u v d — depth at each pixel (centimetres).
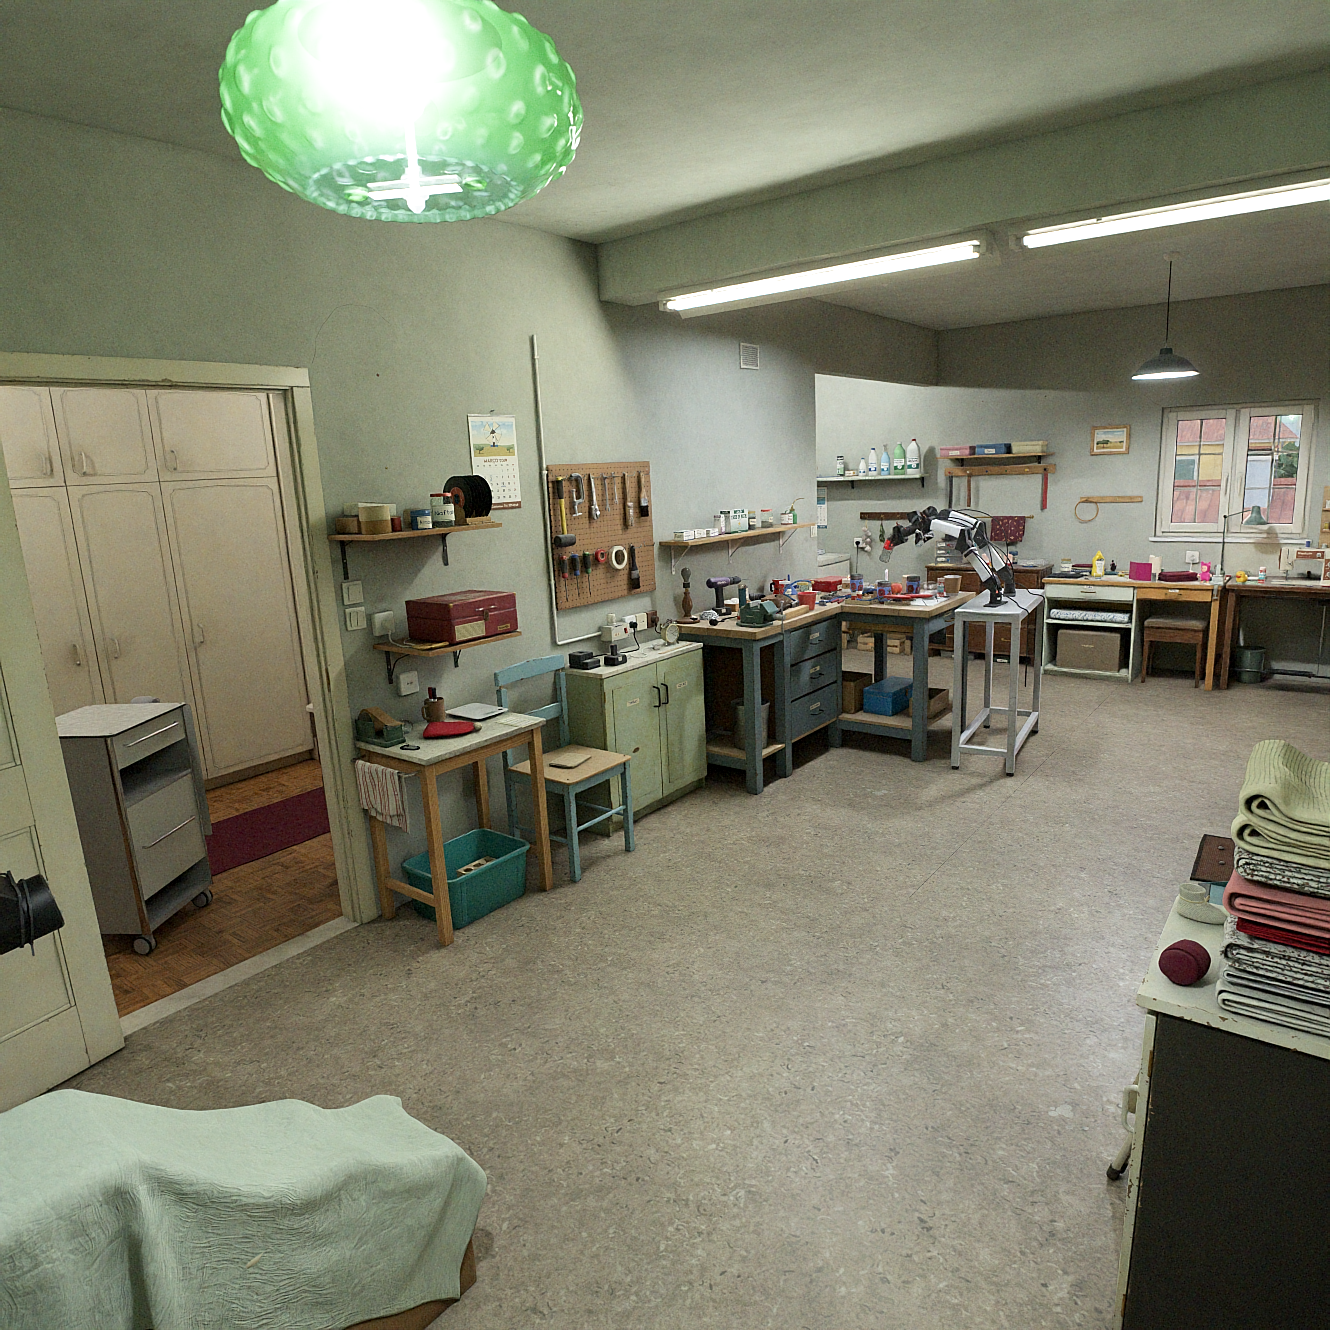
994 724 567.4
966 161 308.3
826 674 514.8
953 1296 179.2
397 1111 192.5
